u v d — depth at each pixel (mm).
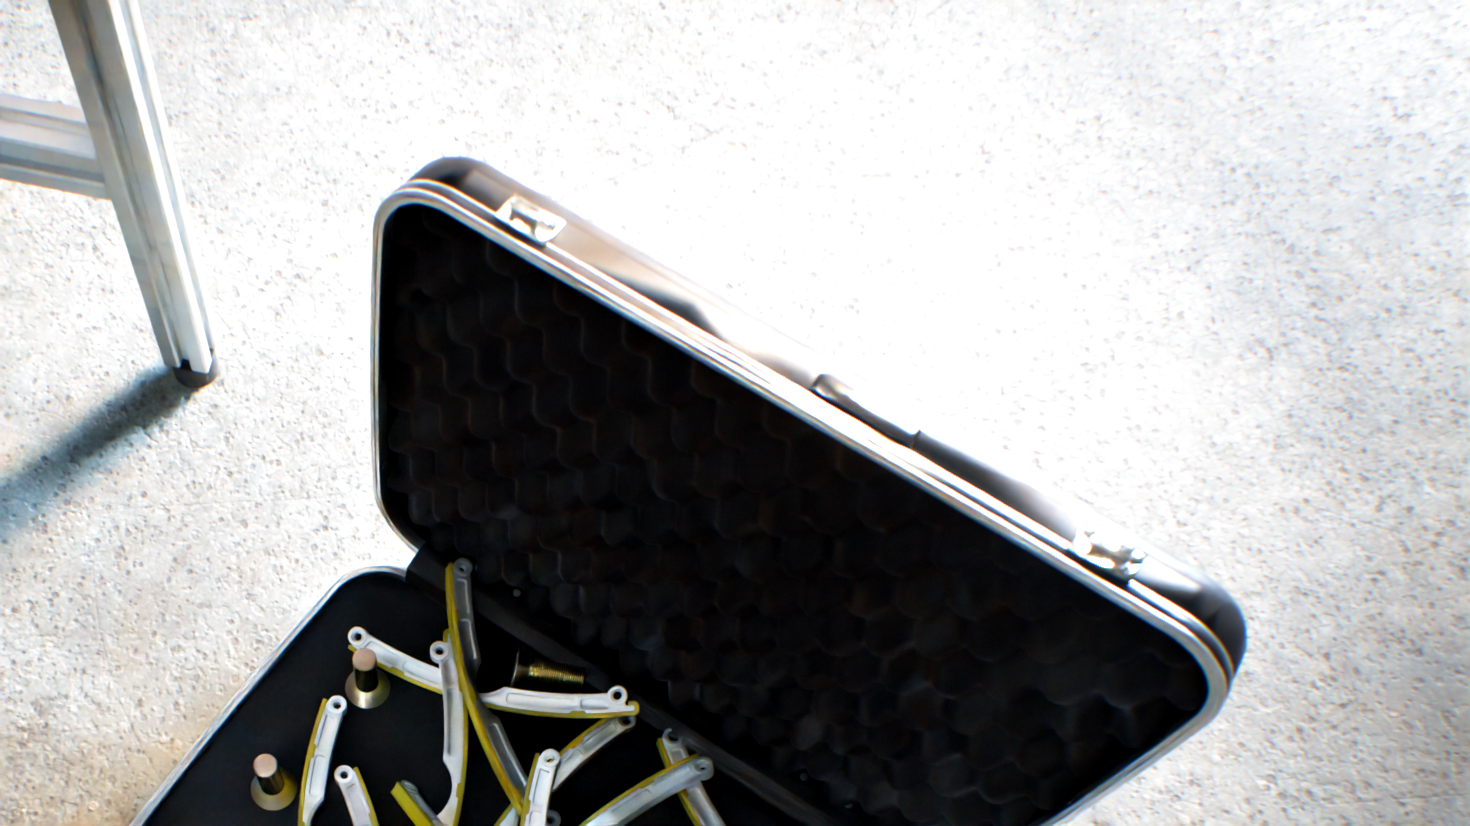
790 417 575
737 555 680
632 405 633
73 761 897
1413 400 986
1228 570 943
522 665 830
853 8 1106
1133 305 1014
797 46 1094
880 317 1011
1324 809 888
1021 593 573
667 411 637
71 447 975
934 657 640
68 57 717
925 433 551
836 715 734
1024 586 572
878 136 1065
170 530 954
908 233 1036
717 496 647
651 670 814
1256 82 1077
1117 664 576
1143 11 1101
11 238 1033
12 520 955
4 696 912
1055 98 1076
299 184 1051
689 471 655
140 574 942
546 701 831
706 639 749
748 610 712
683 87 1081
